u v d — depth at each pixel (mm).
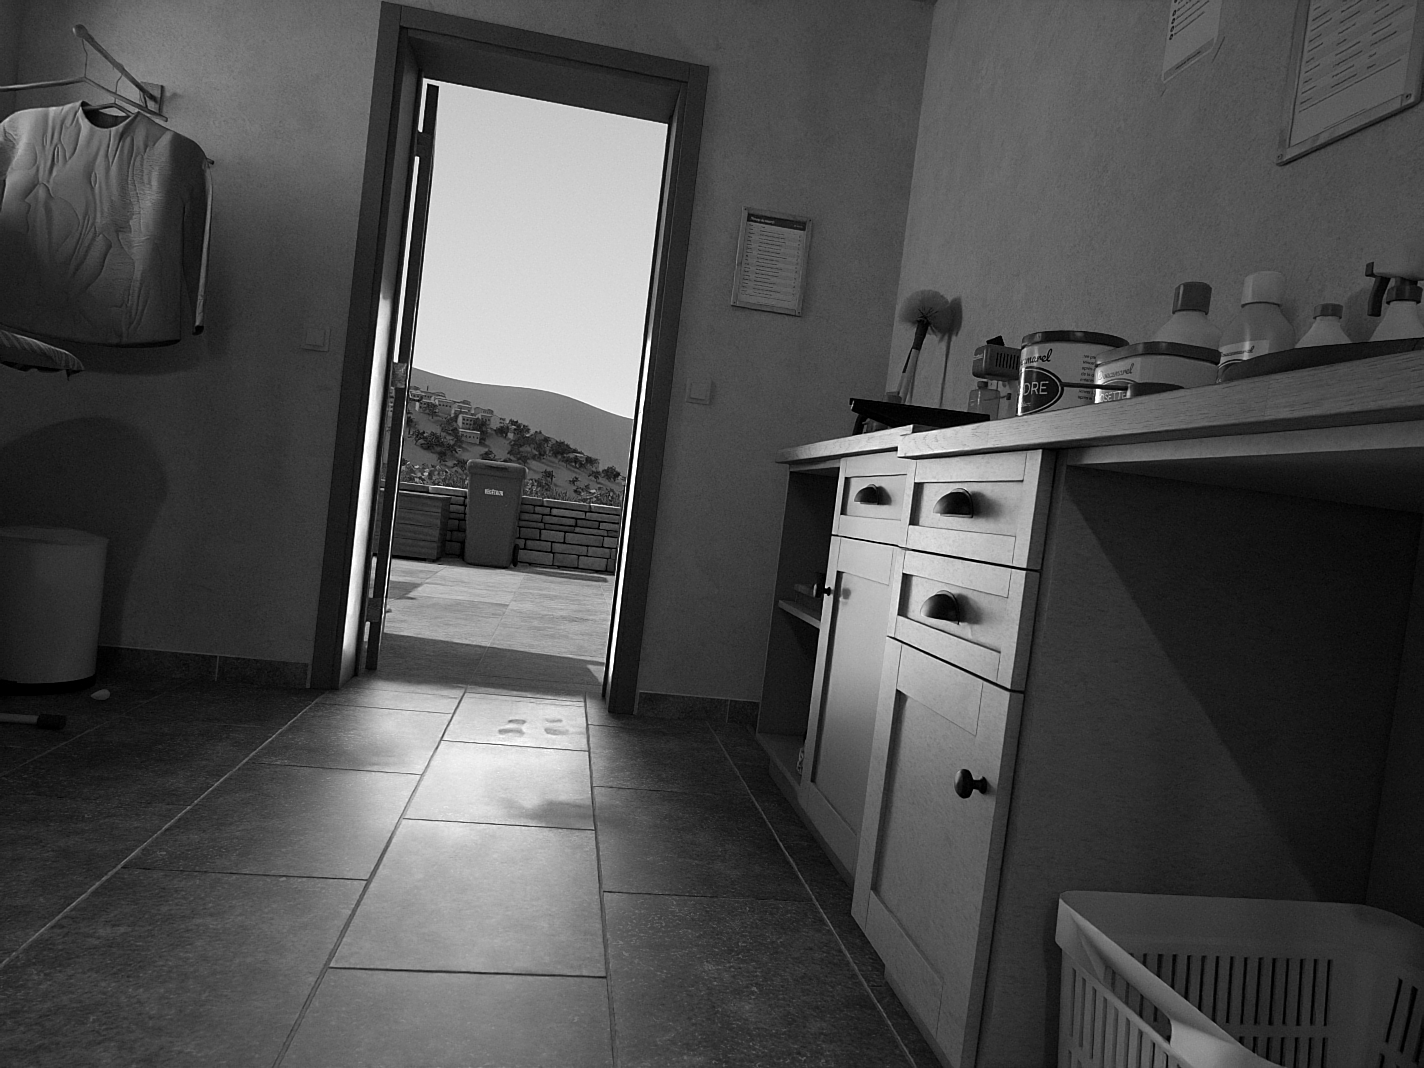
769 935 1597
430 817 1956
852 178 3123
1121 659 1054
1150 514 1049
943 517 1316
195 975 1268
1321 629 1093
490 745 2541
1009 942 1052
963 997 1083
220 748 2240
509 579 6976
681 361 3067
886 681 1442
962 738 1179
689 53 3014
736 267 3067
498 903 1595
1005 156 2441
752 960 1501
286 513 2897
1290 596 1084
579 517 8391
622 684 3085
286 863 1651
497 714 2888
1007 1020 1057
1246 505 1068
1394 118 1244
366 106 2867
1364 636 1103
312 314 2876
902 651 1391
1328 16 1374
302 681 2923
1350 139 1314
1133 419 847
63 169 2541
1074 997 987
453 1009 1261
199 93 2790
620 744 2711
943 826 1204
